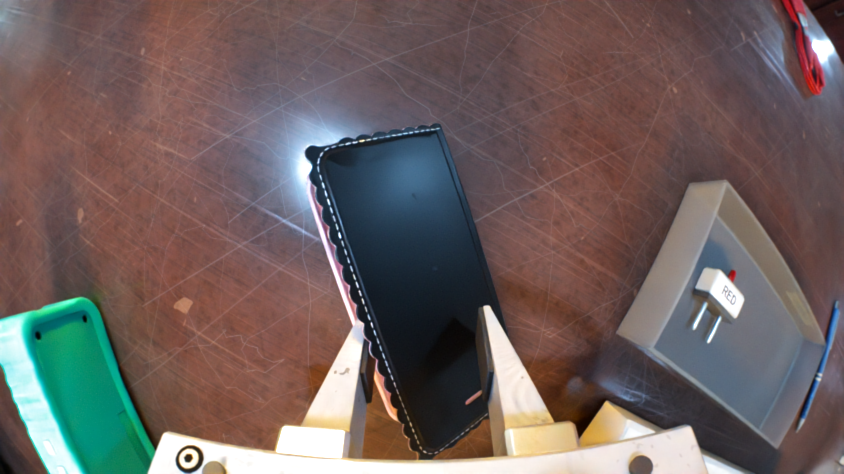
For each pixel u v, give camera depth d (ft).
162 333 0.583
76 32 0.513
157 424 0.596
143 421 0.595
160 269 0.574
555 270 0.603
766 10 0.577
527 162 0.587
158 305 0.578
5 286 0.551
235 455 0.244
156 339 0.583
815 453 0.746
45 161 0.538
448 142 0.579
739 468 0.619
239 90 0.556
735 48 0.584
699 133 0.596
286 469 0.238
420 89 0.570
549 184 0.591
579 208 0.597
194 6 0.534
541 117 0.582
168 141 0.556
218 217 0.572
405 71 0.566
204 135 0.559
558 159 0.589
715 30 0.579
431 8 0.558
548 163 0.588
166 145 0.556
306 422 0.343
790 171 0.617
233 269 0.580
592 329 0.616
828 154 0.624
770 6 0.576
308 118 0.566
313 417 0.348
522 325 0.608
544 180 0.590
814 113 0.610
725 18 0.577
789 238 0.630
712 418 0.655
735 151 0.603
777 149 0.610
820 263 0.648
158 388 0.591
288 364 0.597
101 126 0.543
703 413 0.651
